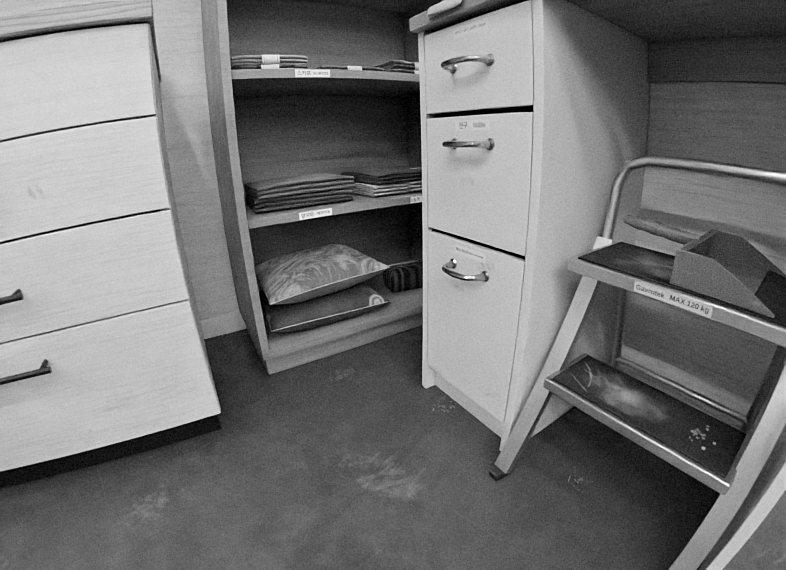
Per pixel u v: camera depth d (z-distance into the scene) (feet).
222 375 3.333
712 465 1.211
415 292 4.275
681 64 1.810
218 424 2.626
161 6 2.827
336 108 3.977
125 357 1.968
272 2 3.275
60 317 1.716
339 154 4.158
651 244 2.364
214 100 2.875
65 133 1.507
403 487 2.136
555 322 2.126
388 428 2.650
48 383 1.745
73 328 1.769
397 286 4.275
